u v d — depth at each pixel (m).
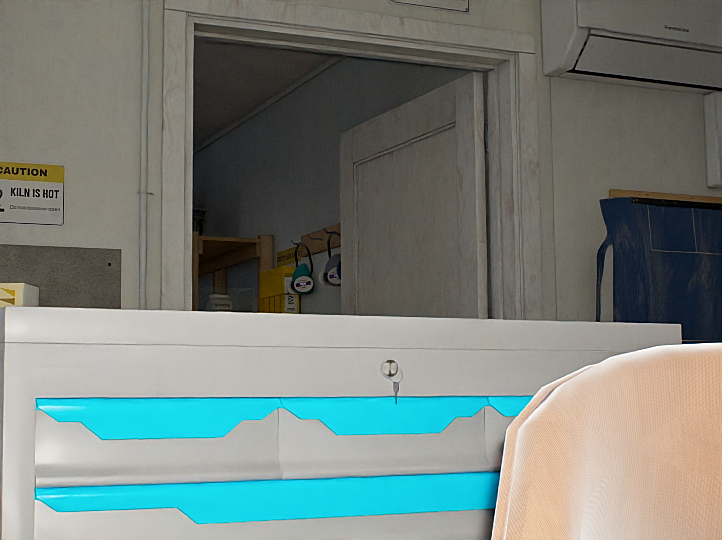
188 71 3.310
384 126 4.365
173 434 0.914
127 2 3.261
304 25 3.448
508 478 0.638
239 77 5.460
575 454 0.651
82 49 3.200
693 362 0.754
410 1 3.599
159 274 3.222
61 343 0.885
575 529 0.620
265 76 5.448
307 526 0.962
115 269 3.163
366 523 0.985
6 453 0.859
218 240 5.632
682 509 0.735
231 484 0.932
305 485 0.957
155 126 3.258
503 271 3.713
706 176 3.977
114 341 0.902
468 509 1.019
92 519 0.888
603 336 1.098
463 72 4.146
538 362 1.064
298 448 0.965
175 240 3.235
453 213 3.936
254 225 5.998
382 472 0.988
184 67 3.293
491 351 1.044
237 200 6.245
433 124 4.052
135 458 0.907
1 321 0.879
